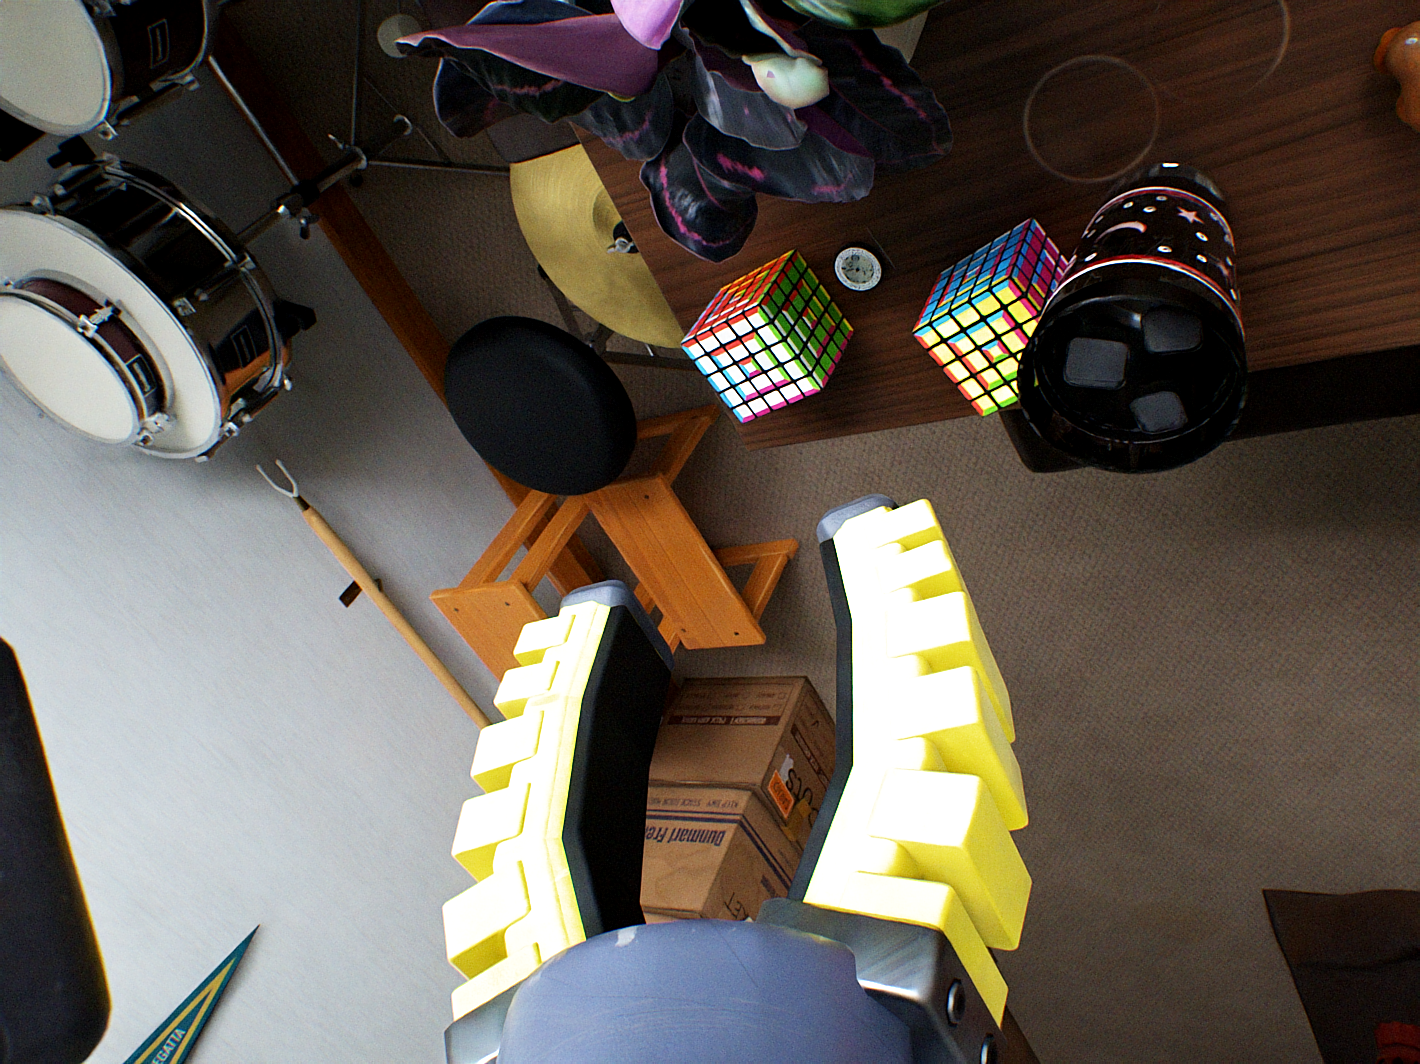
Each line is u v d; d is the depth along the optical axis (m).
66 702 1.471
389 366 1.990
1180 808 2.197
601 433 1.466
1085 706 2.102
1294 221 0.517
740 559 2.134
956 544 1.947
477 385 1.490
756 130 0.378
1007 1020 3.022
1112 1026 2.890
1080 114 0.521
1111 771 2.201
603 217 1.166
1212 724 2.006
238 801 1.658
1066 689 2.091
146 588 1.577
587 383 1.425
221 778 1.639
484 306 1.994
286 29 1.749
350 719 1.838
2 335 1.262
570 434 1.484
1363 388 0.744
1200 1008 2.668
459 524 2.088
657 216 0.480
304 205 1.553
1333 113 0.480
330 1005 1.749
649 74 0.376
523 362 1.430
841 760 0.137
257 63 1.812
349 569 1.809
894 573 0.157
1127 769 2.179
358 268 1.940
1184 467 1.664
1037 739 2.222
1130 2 0.481
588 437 1.478
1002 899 0.127
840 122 0.421
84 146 1.290
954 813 0.121
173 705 1.591
